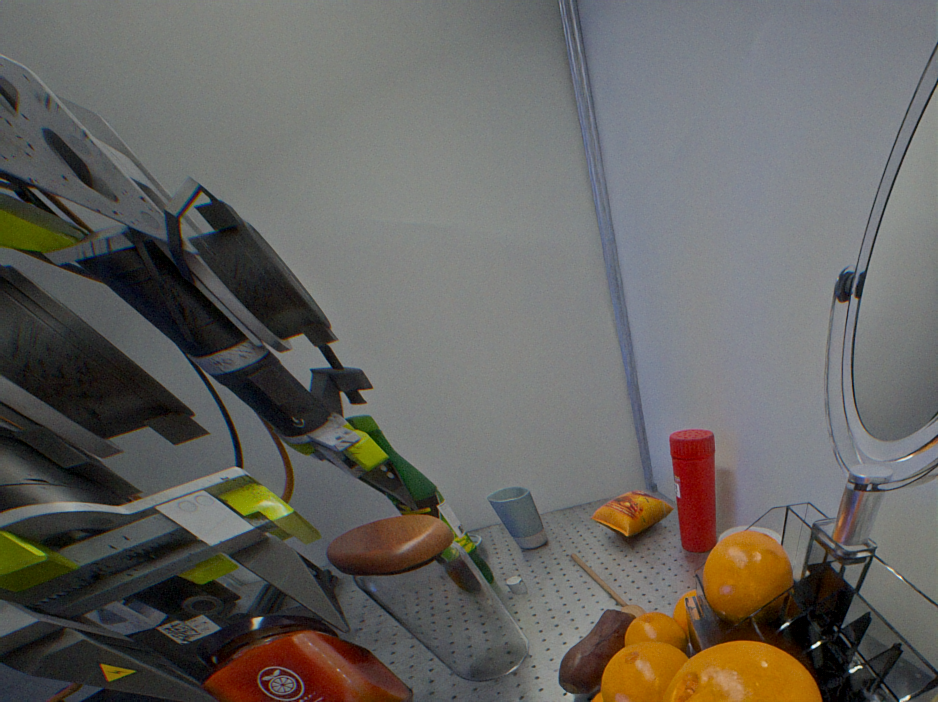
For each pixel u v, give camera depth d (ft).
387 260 1.454
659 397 2.030
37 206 0.725
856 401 0.568
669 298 1.560
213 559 0.633
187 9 1.008
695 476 1.603
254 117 1.146
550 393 2.028
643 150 1.311
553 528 2.265
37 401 0.497
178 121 1.094
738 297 1.233
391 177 1.338
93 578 0.551
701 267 1.319
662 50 1.070
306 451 1.115
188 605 0.695
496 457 2.097
